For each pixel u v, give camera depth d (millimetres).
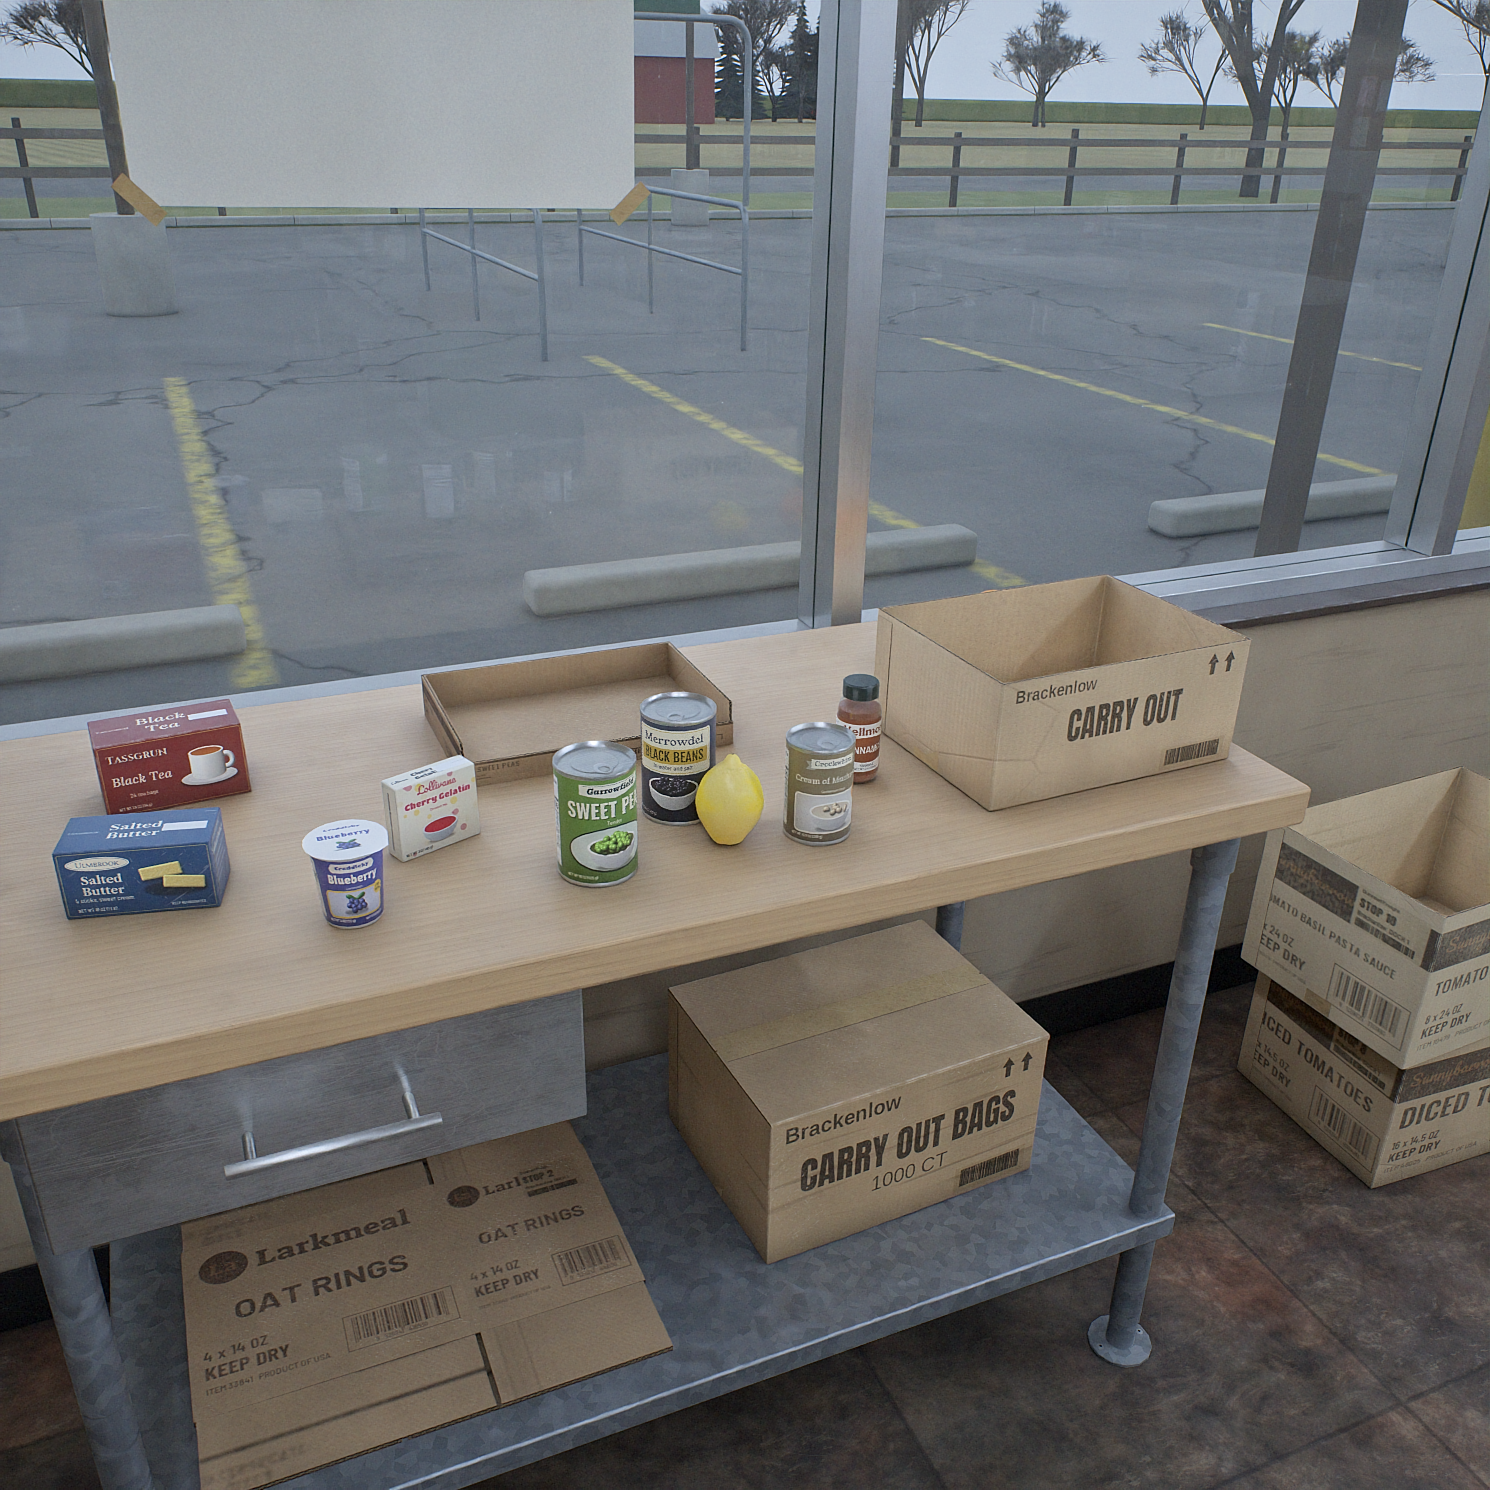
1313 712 2343
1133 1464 1657
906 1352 1801
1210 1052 2387
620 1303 1557
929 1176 1685
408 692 1605
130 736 1301
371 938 1135
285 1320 1526
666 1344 1506
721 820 1253
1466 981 1918
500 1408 1437
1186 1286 1910
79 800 1346
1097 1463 1658
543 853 1268
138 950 1113
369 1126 1132
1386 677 2381
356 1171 1146
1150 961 2442
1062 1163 1788
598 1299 1561
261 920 1156
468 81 1508
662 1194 1724
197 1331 1511
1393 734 2453
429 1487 1371
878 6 1602
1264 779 1435
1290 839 2051
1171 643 1524
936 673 1396
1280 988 2209
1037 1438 1688
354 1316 1533
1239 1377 1774
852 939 1865
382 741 1482
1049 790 1378
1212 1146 2170
